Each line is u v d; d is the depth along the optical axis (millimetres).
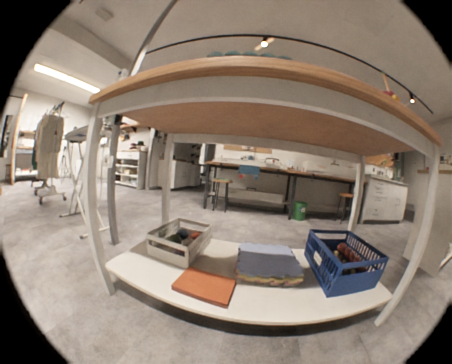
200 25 1250
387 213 1863
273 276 543
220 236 1413
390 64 896
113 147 798
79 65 1155
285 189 2683
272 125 626
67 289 256
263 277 532
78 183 2461
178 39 1492
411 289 322
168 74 281
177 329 381
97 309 288
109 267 424
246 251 726
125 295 459
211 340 360
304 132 640
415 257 237
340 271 407
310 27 1048
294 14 910
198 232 854
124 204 1851
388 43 575
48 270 237
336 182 2538
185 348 297
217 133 890
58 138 1079
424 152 220
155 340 290
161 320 402
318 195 2604
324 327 388
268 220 2102
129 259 534
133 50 1489
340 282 408
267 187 2724
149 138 3207
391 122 240
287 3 761
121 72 662
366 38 765
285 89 279
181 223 1599
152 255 619
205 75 295
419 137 216
